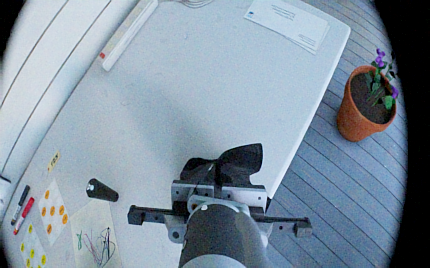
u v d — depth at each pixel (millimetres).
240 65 530
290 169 1125
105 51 646
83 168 567
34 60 563
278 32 527
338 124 1093
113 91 625
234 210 146
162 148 516
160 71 597
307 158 1114
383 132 1028
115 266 455
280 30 528
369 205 951
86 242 493
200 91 538
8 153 599
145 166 514
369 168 1002
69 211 536
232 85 518
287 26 526
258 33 547
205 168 235
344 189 1012
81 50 686
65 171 584
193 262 109
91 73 685
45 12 527
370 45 1201
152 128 543
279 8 552
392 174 951
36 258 521
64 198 555
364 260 884
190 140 502
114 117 591
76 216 524
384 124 794
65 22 595
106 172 540
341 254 928
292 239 1021
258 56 524
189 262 112
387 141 1007
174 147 508
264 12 561
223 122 493
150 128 545
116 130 574
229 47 557
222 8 611
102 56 630
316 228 999
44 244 528
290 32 518
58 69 645
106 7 688
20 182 634
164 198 475
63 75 670
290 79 481
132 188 505
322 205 1022
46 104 660
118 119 585
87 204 526
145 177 504
